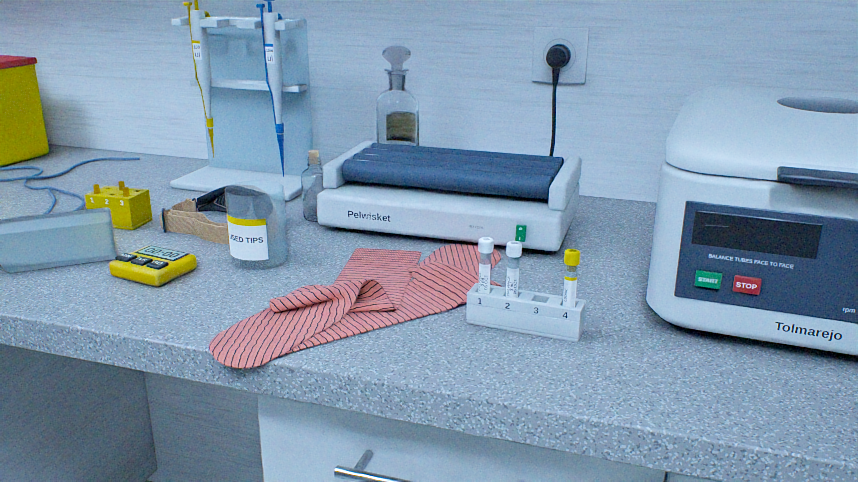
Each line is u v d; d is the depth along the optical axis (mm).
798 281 733
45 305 872
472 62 1259
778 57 1119
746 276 749
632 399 697
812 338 747
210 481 1767
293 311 849
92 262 991
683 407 685
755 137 733
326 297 845
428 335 810
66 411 1502
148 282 919
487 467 768
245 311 861
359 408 743
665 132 1202
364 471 771
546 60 1182
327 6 1304
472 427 710
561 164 1117
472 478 778
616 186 1254
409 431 783
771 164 712
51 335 840
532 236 1008
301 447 835
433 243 1061
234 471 1733
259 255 964
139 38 1438
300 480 851
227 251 1029
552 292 912
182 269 947
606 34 1181
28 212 1176
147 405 1740
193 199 1149
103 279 941
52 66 1520
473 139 1302
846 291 721
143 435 1739
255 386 774
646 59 1175
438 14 1251
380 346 787
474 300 822
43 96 1551
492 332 817
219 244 1053
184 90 1445
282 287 922
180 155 1496
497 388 713
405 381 724
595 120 1229
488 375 734
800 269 729
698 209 745
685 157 744
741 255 744
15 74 1407
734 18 1120
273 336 796
